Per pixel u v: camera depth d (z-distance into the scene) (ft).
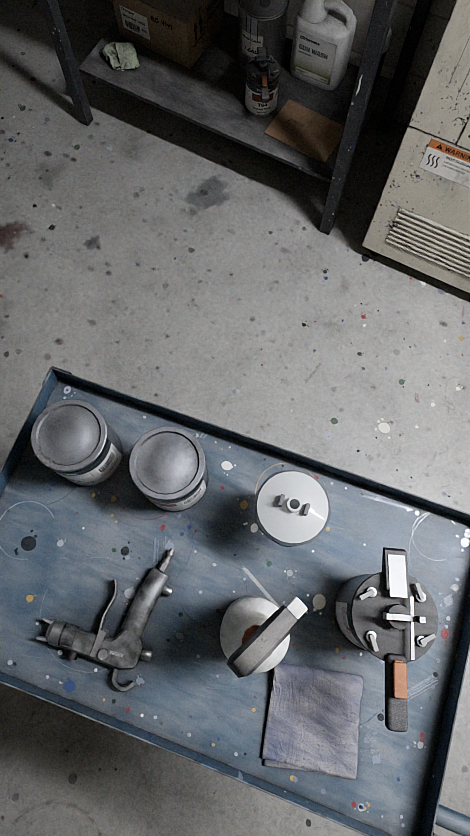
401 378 6.007
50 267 6.384
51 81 7.188
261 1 5.814
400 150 4.891
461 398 5.943
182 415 2.925
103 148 6.887
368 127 7.011
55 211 6.609
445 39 3.918
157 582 2.706
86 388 3.090
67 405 2.631
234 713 2.613
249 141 6.063
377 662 2.682
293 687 2.622
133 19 6.184
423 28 5.917
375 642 2.266
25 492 2.915
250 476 2.948
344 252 6.473
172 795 4.839
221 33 6.514
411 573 2.806
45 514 2.881
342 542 2.849
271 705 2.597
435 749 2.577
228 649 2.171
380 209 5.626
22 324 6.166
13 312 6.210
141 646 2.632
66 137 6.931
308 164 5.978
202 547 2.836
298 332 6.163
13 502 2.899
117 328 6.161
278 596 2.768
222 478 2.944
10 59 7.286
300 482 2.479
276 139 6.070
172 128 6.987
